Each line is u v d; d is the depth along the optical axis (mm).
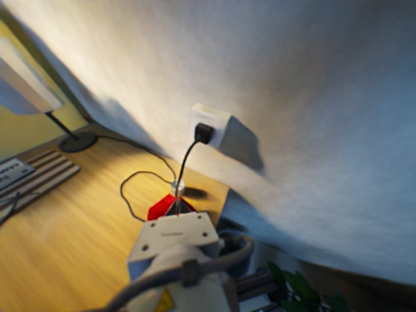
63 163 339
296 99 144
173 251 90
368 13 77
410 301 515
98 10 157
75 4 163
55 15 192
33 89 236
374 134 129
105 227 252
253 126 203
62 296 169
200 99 208
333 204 250
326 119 143
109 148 421
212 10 114
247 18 109
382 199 185
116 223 262
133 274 87
